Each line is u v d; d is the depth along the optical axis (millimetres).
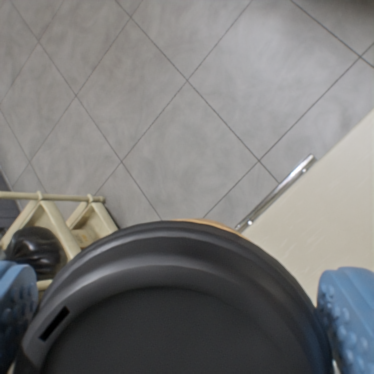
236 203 1268
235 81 1301
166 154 1430
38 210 1341
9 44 2001
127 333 73
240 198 1262
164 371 73
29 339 72
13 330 81
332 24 1145
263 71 1250
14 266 89
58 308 71
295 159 1176
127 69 1560
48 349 72
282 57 1219
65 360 74
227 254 76
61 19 1797
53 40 1817
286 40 1216
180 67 1423
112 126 1582
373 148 380
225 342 72
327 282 90
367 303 78
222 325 72
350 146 392
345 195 391
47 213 1296
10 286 81
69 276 78
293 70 1198
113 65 1602
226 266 71
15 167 1904
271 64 1237
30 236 1265
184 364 73
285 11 1224
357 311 75
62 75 1766
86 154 1650
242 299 69
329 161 401
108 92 1607
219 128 1321
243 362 72
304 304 78
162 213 1421
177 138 1409
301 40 1191
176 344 73
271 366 72
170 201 1406
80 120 1684
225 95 1317
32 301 93
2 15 2053
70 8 1768
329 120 1131
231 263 73
